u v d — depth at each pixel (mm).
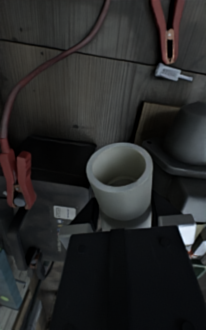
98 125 382
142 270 98
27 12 281
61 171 287
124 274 96
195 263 633
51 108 366
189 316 79
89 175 130
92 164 137
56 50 308
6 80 339
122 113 365
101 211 171
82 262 108
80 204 281
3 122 205
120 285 91
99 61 314
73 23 286
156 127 358
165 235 113
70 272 105
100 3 271
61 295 95
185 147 264
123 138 396
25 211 271
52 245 351
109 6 272
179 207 241
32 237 339
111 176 174
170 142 283
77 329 82
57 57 274
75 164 319
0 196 279
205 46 295
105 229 175
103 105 357
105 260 107
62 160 323
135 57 308
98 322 83
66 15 280
